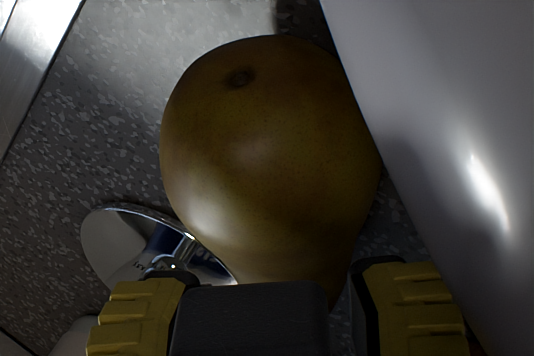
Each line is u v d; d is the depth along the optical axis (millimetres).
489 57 117
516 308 137
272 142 284
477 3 114
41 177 466
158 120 391
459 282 148
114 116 404
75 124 422
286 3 315
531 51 113
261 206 289
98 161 432
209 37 344
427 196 140
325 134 286
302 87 287
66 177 455
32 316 577
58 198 471
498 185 126
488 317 146
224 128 288
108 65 384
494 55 116
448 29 119
